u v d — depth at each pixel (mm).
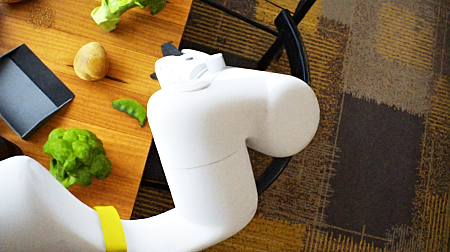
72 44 994
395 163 1881
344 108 1890
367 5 2016
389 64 1973
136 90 998
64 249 327
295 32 1091
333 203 1797
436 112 1967
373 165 1861
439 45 2043
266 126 382
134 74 1005
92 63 931
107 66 954
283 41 1149
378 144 1884
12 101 942
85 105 972
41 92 956
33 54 973
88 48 941
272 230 1731
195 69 497
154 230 388
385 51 1983
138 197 1668
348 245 1772
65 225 322
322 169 1818
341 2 1995
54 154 804
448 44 2053
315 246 1748
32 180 320
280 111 384
